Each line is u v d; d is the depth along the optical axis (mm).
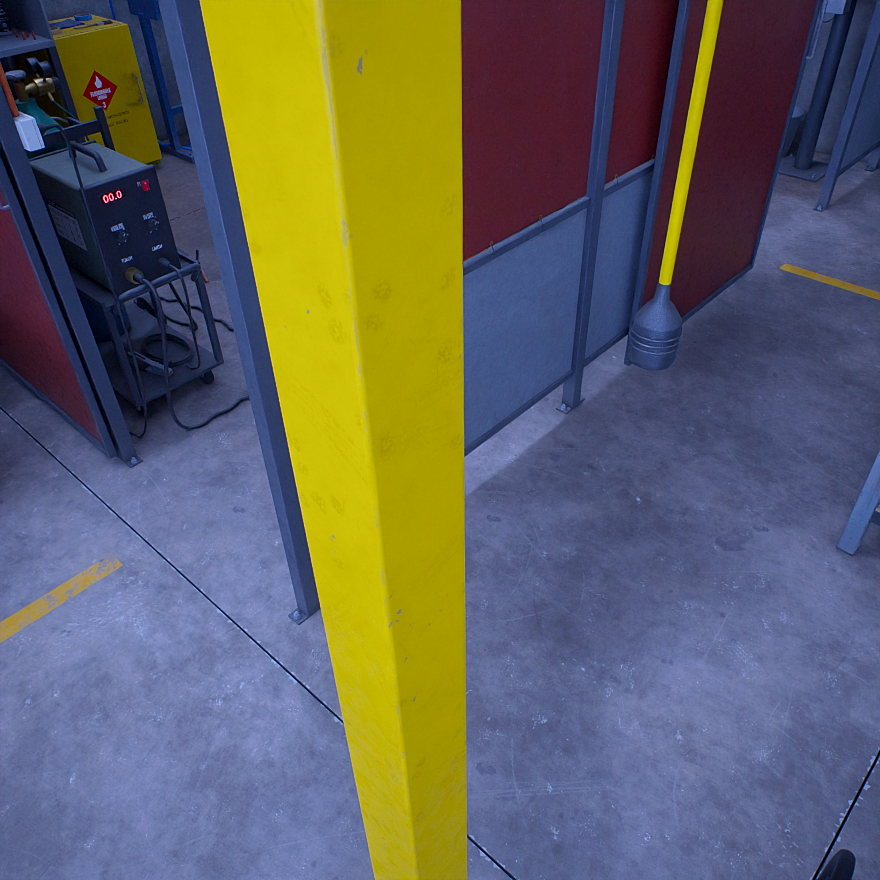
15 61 4443
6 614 2232
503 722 1933
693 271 3113
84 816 1782
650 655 2071
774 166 3277
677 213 578
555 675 2032
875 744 1864
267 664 2080
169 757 1886
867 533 2383
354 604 500
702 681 2007
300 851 1710
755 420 2817
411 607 493
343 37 273
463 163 1889
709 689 1988
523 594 2238
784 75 2951
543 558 2340
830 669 2024
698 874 1653
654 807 1763
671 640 2105
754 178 3169
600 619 2164
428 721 592
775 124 3090
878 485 2143
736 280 3500
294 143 306
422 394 401
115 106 4502
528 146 2051
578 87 2103
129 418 2924
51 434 2862
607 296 2761
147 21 4537
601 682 2012
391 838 722
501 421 2575
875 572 2266
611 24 2061
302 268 346
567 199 2300
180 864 1696
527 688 2004
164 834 1746
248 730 1935
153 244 2591
